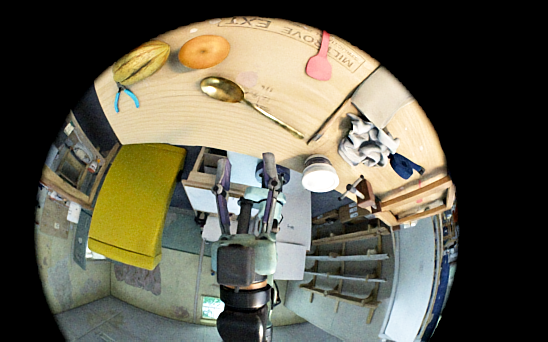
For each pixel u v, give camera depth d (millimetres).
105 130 563
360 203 306
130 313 2099
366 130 126
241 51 60
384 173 222
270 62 80
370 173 255
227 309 97
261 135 256
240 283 77
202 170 1618
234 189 990
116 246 794
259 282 100
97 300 1578
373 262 1397
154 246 996
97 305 1410
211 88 134
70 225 892
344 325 1500
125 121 159
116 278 2517
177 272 3122
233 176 711
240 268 79
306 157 296
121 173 829
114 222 796
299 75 94
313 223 2991
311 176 281
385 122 76
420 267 433
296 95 138
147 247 958
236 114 204
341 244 2189
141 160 941
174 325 2528
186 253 3272
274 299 323
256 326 83
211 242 3486
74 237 1037
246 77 116
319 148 252
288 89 129
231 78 119
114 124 148
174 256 3175
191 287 3143
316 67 64
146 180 978
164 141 275
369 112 86
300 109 166
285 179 592
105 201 740
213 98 163
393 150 108
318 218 2539
